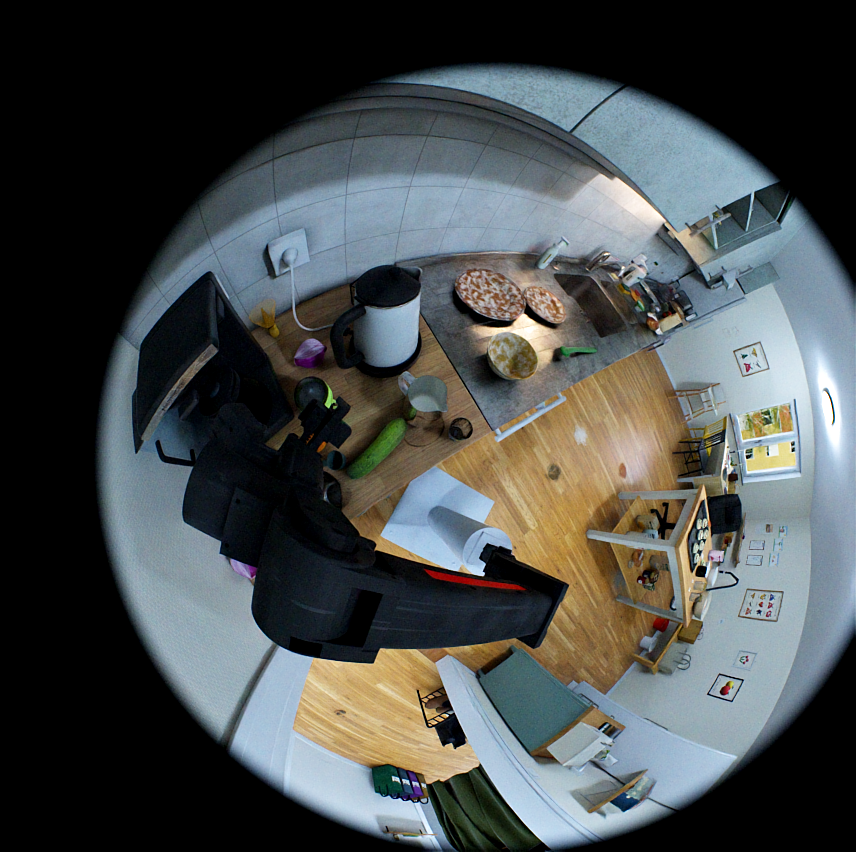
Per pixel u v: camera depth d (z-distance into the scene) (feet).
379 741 2.468
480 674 4.064
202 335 0.261
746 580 5.949
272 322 1.012
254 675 0.358
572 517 5.876
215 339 0.325
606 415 6.981
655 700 4.305
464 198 1.111
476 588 0.484
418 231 1.320
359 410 1.484
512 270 2.297
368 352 1.304
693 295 5.516
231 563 0.752
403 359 1.518
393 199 0.839
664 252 3.152
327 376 1.389
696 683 3.723
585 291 3.415
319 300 1.352
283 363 1.220
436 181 0.818
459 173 0.798
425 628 0.356
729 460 8.067
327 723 2.055
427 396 1.699
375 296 0.911
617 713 3.261
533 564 5.232
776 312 3.168
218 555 0.703
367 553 0.337
